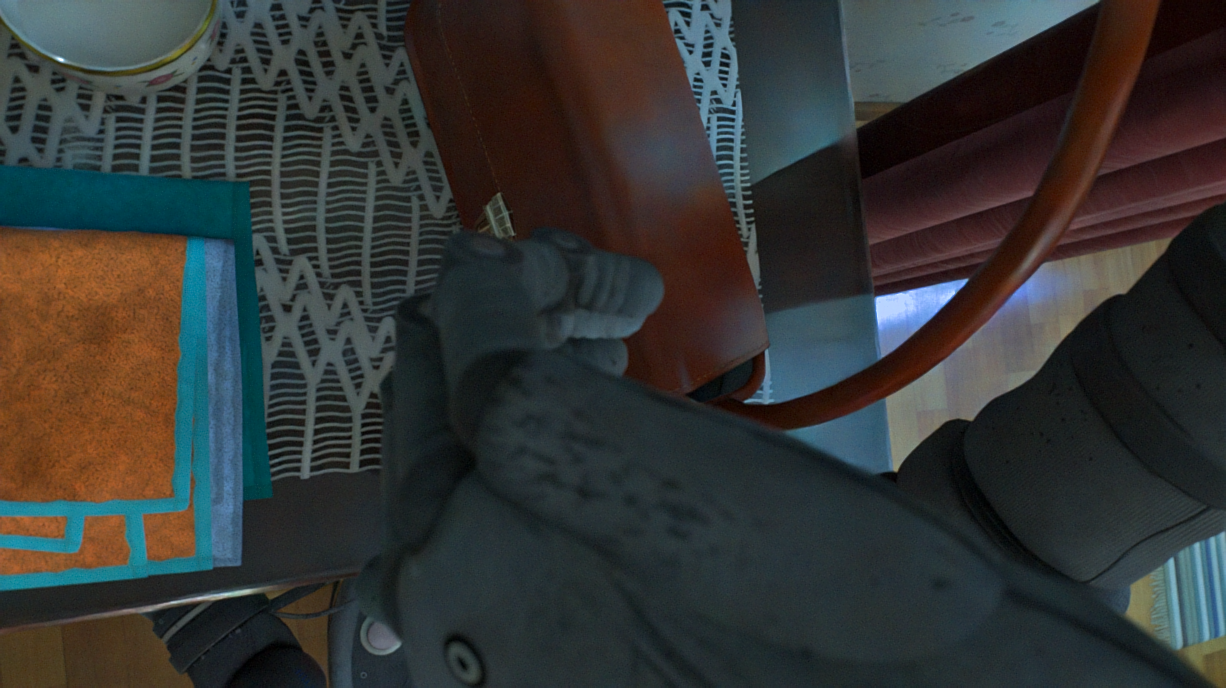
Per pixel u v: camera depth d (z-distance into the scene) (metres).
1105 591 0.294
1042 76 0.420
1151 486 0.248
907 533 0.088
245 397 0.391
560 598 0.099
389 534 0.135
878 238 0.670
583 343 0.189
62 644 0.993
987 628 0.084
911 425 1.392
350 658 0.890
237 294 0.391
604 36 0.339
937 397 1.412
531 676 0.103
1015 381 1.467
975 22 1.043
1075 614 0.086
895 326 1.393
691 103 0.356
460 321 0.118
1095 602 0.090
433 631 0.113
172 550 0.373
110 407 0.350
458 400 0.106
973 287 0.224
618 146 0.334
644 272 0.158
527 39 0.343
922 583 0.085
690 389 0.340
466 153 0.407
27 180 0.353
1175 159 0.512
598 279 0.154
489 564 0.104
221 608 0.513
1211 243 0.230
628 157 0.335
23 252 0.337
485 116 0.380
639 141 0.339
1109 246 0.877
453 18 0.378
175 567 0.375
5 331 0.339
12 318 0.340
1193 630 1.562
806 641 0.087
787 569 0.087
